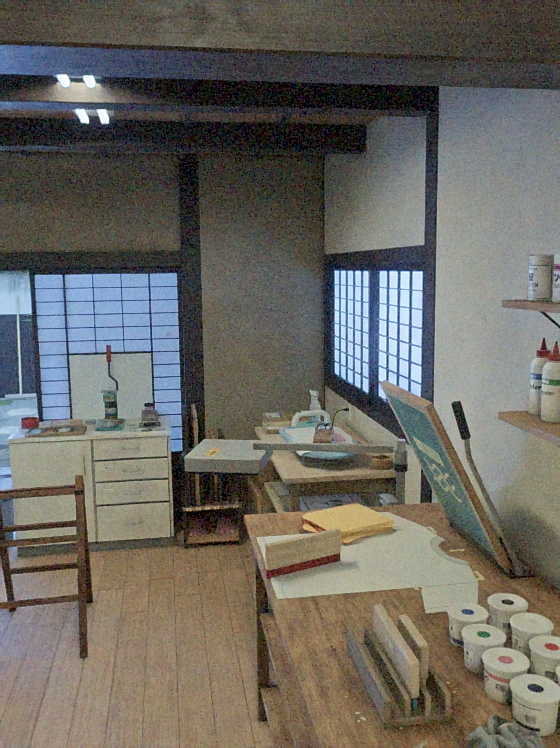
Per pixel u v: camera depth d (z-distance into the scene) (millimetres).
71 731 2680
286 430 3836
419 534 2443
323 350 4926
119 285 4699
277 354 4879
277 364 4888
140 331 4761
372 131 3647
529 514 2180
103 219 4600
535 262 1788
